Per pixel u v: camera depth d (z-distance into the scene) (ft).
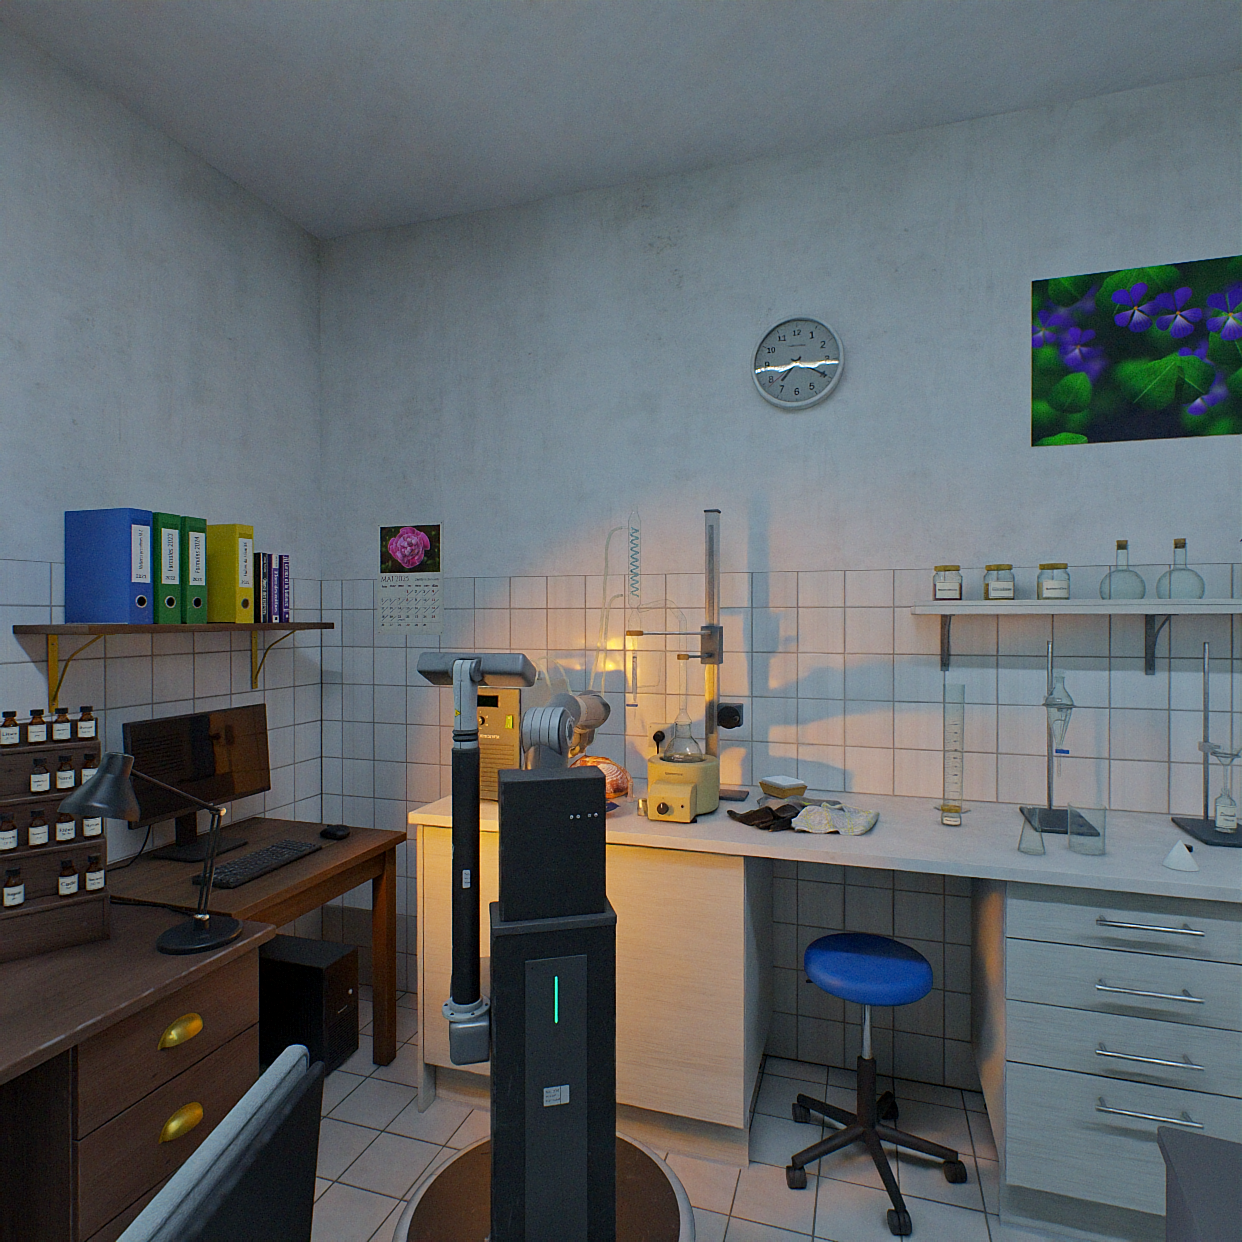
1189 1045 5.317
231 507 8.543
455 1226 4.836
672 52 6.627
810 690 8.028
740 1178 6.392
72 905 5.324
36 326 6.539
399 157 8.139
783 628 8.111
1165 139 7.016
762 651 8.184
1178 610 6.387
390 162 8.228
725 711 7.506
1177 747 7.014
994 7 6.140
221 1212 2.502
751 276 8.195
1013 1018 5.660
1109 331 7.150
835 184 7.921
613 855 6.624
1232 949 5.237
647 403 8.562
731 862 6.305
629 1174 5.286
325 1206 6.091
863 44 6.536
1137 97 7.083
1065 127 7.266
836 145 7.916
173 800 7.135
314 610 9.826
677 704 8.475
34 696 6.527
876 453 7.811
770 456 8.143
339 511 9.849
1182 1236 2.725
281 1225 2.964
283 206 9.108
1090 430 7.203
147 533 6.646
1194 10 6.172
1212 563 6.926
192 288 8.048
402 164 8.264
